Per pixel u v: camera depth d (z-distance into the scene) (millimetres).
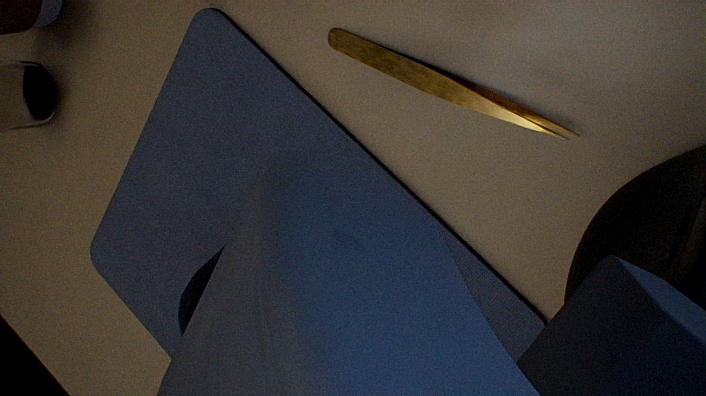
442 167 291
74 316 454
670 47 237
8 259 480
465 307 78
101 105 396
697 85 235
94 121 402
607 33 246
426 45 283
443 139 288
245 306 78
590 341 128
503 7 263
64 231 440
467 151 283
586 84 253
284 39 319
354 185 103
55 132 423
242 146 342
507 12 263
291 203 87
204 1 339
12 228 469
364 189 102
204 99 348
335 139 312
